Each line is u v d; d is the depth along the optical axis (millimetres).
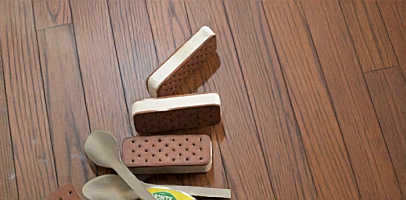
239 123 1215
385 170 1176
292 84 1239
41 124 1225
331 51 1261
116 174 1163
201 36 1222
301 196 1164
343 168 1179
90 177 1186
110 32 1288
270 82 1242
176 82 1222
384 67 1247
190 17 1295
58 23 1298
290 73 1247
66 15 1304
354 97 1227
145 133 1213
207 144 1173
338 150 1192
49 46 1281
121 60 1266
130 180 1120
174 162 1159
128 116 1226
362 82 1237
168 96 1183
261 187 1172
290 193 1166
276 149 1195
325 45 1266
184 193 1098
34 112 1233
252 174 1181
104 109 1232
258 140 1203
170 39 1279
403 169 1175
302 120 1214
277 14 1292
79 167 1193
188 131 1212
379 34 1271
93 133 1210
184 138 1180
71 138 1213
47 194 1177
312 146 1196
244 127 1212
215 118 1194
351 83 1237
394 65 1248
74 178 1186
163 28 1288
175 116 1182
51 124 1224
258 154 1193
